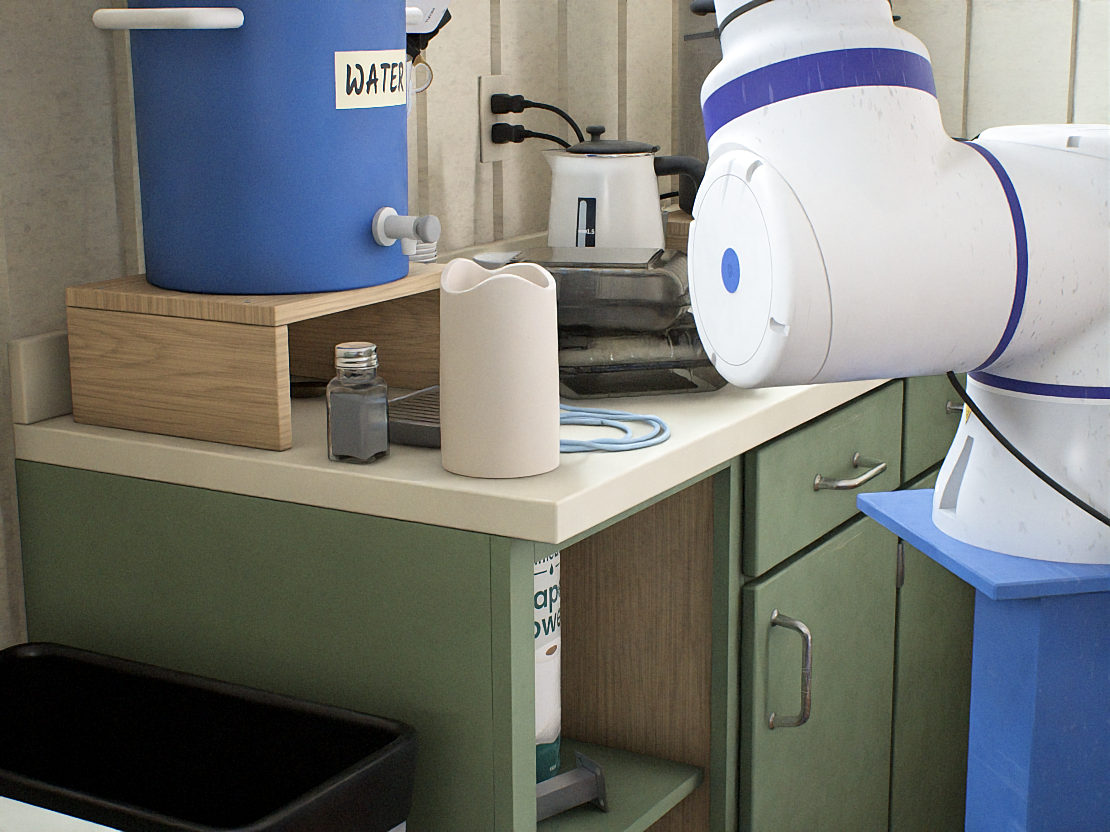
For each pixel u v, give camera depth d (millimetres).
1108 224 1207
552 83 2572
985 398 1287
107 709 1697
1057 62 3022
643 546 1918
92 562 1724
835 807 2151
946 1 3096
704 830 1947
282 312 1603
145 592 1696
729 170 1196
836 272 1143
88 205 1822
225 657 1660
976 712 1395
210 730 1635
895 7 3143
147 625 1703
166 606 1686
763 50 1189
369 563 1554
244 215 1637
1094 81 2998
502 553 1482
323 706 1566
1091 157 1205
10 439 1778
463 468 1529
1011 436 1267
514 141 2424
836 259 1142
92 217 1828
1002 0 3049
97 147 1824
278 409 1613
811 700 2046
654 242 2222
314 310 1642
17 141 1733
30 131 1746
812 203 1146
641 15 2778
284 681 1629
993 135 1259
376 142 1676
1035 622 1293
